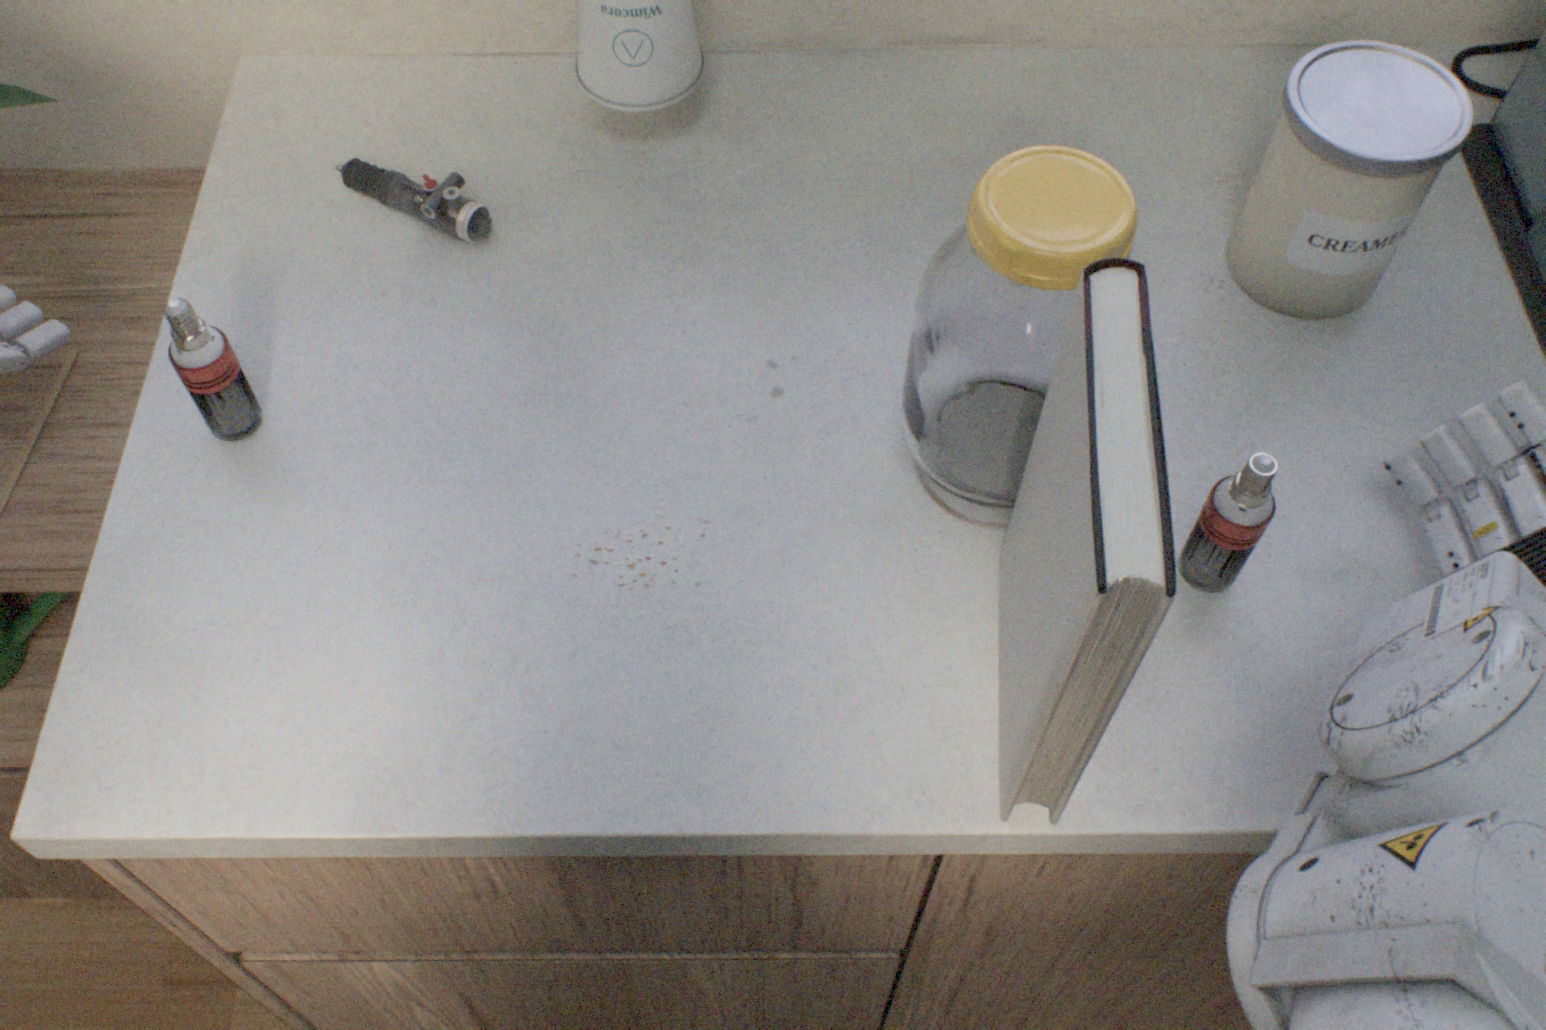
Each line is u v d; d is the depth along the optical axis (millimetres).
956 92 908
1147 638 480
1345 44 739
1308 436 753
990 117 894
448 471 748
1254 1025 465
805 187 862
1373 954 419
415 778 653
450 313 810
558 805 645
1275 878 479
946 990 927
